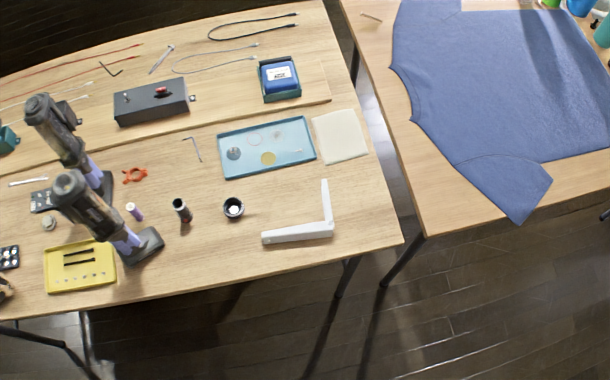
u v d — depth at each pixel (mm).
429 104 1035
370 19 1145
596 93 1079
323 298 1618
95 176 856
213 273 880
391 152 1851
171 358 1519
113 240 753
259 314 1592
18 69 2025
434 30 1132
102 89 1049
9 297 840
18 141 973
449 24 1144
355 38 1122
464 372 1513
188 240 905
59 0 2226
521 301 1615
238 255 895
